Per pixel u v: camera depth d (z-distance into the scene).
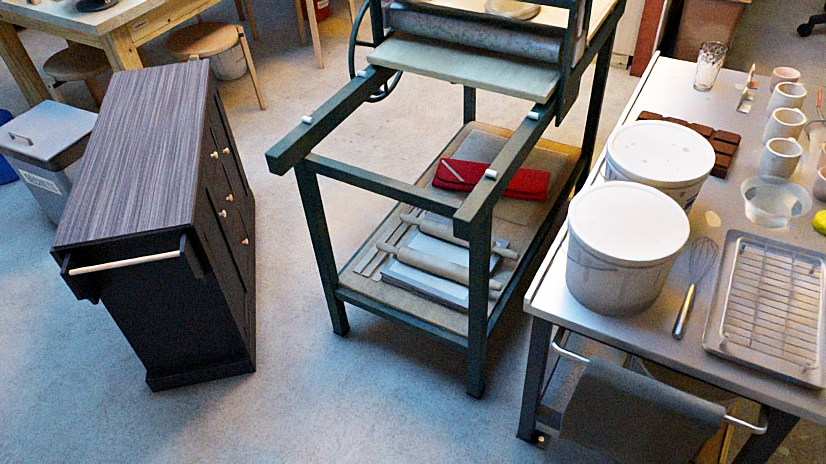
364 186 1.422
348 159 2.703
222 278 1.675
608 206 1.196
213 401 1.829
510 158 1.329
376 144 2.778
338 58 3.422
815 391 1.080
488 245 1.357
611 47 1.950
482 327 1.546
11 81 3.436
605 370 1.188
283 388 1.849
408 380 1.845
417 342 1.947
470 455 1.659
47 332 2.064
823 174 1.448
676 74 1.913
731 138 1.585
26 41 3.827
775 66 3.093
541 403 1.763
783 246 1.315
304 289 2.143
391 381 1.846
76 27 2.124
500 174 1.289
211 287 1.655
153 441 1.742
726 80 1.870
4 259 2.345
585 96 2.982
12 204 2.597
